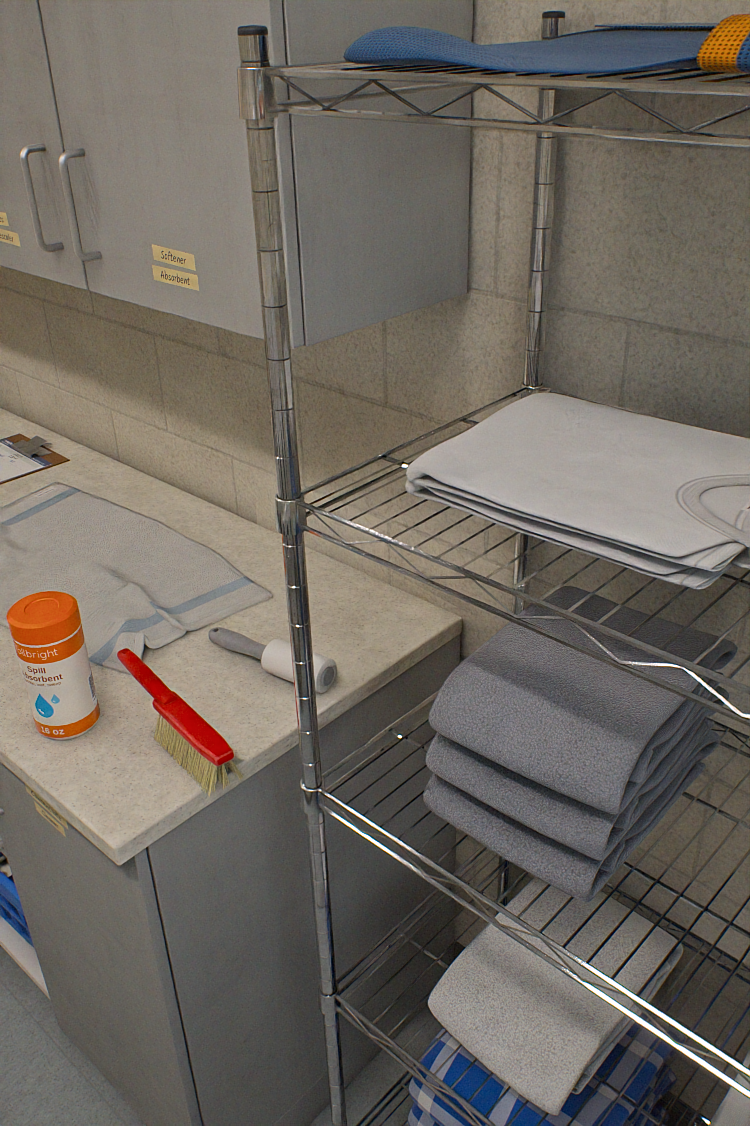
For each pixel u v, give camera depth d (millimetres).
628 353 1199
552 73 692
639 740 946
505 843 1064
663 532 848
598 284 1190
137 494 2003
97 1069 1878
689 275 1107
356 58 764
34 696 1302
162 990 1331
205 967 1381
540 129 648
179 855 1260
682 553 815
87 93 1195
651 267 1134
